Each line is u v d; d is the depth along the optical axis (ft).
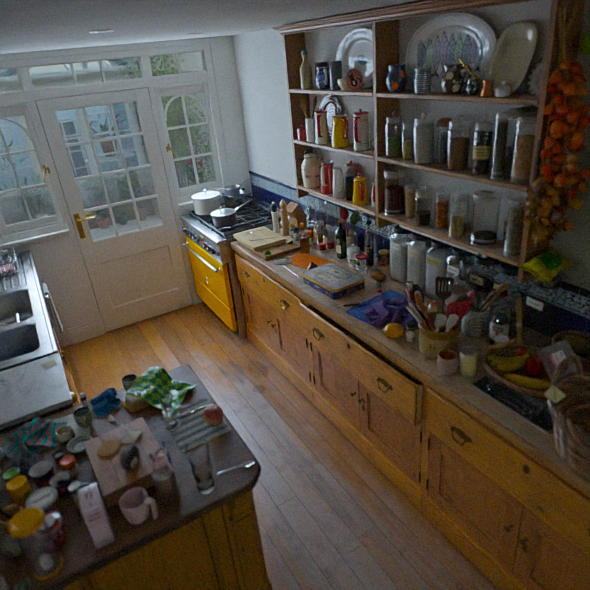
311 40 10.529
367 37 8.905
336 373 9.694
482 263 7.626
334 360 9.124
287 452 9.780
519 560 6.526
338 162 11.010
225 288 12.935
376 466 9.227
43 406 6.969
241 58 13.570
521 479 5.936
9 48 9.136
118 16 4.982
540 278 6.548
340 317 8.608
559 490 5.467
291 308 10.362
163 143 13.718
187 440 6.220
